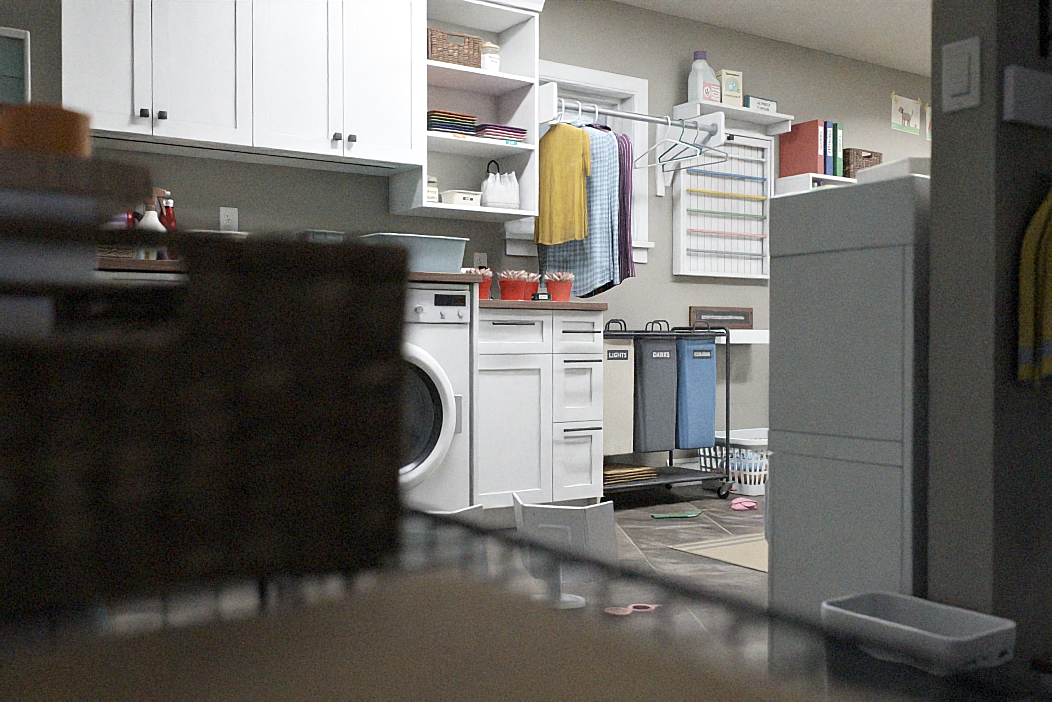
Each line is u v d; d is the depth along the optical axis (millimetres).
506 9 4319
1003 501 1695
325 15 3849
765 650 2475
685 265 5252
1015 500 1715
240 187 4002
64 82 3343
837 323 1948
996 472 1682
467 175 4566
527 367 4052
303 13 3801
